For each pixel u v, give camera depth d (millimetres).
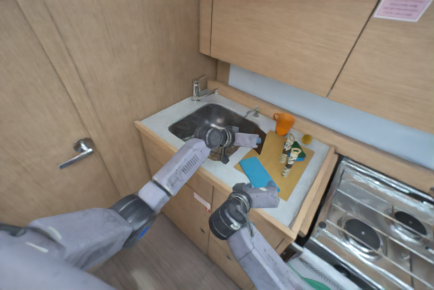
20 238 209
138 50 758
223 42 902
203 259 1284
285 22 697
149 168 1140
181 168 516
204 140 565
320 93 740
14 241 95
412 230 638
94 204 943
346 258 583
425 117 591
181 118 995
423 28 513
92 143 782
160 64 871
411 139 780
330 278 520
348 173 846
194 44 979
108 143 835
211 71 1196
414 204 754
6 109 545
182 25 868
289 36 711
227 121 1140
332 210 701
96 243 285
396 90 600
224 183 672
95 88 695
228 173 732
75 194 834
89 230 285
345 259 565
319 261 531
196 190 854
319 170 756
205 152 569
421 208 743
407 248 625
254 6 738
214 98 1154
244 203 487
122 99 800
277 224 575
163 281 1179
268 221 584
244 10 769
